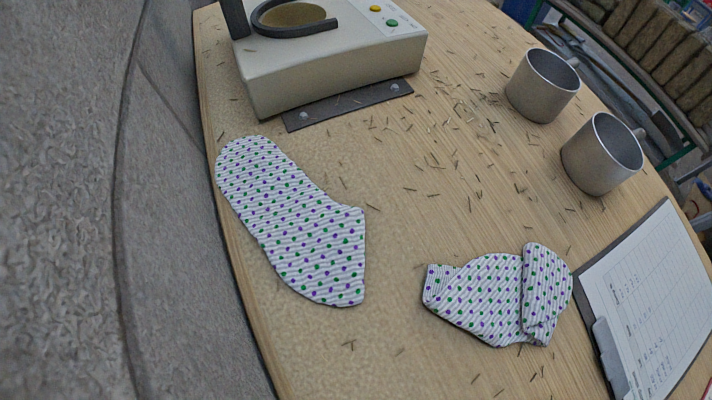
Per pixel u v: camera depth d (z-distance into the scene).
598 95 1.615
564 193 0.279
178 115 0.255
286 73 0.274
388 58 0.314
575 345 0.199
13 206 0.050
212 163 0.299
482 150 0.306
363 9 0.321
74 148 0.088
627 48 1.066
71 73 0.092
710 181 1.253
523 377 0.191
